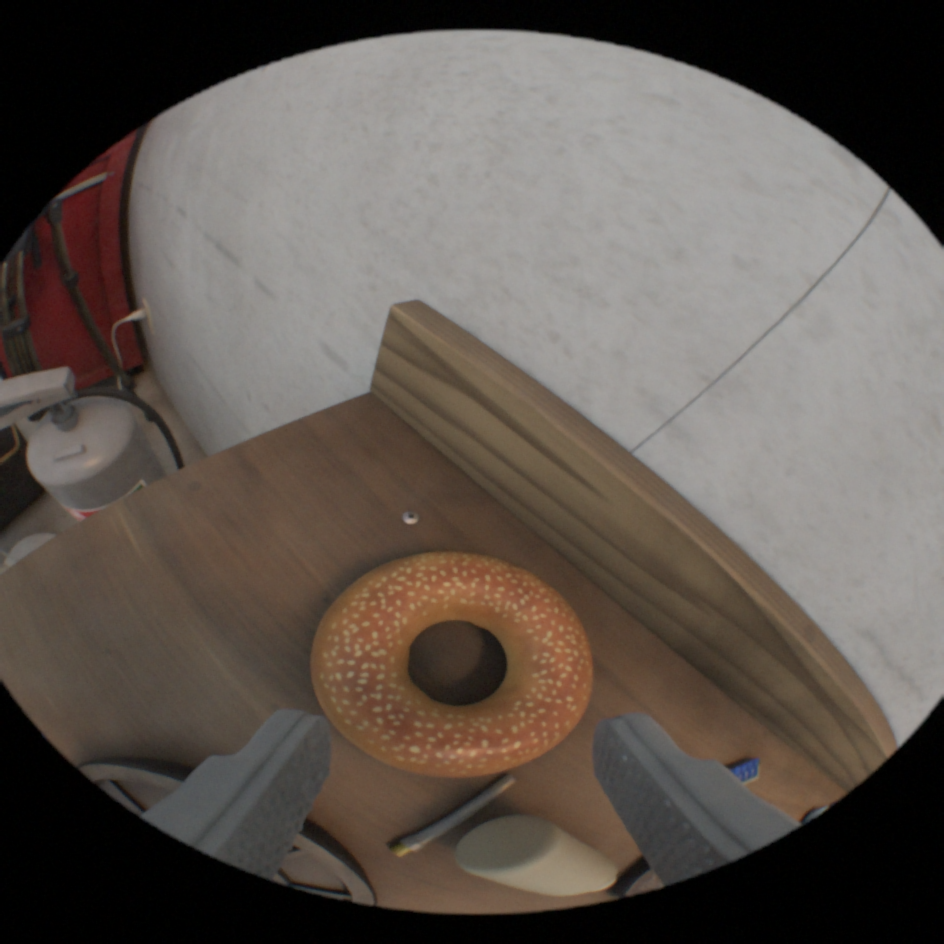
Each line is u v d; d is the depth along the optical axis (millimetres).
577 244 127
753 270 95
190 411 905
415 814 105
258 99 149
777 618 131
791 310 95
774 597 136
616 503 158
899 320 69
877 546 107
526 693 126
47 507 781
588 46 50
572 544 190
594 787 128
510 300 161
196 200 297
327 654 116
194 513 155
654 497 148
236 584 144
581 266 132
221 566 146
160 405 1120
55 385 320
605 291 132
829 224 67
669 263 111
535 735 111
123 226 683
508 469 189
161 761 82
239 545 154
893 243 54
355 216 183
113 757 69
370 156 150
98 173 349
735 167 74
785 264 87
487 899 69
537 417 160
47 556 114
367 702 106
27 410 310
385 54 86
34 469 356
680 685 172
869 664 122
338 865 65
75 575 117
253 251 273
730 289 104
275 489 175
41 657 85
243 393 481
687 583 155
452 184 138
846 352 89
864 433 97
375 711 105
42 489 778
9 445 722
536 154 109
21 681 67
